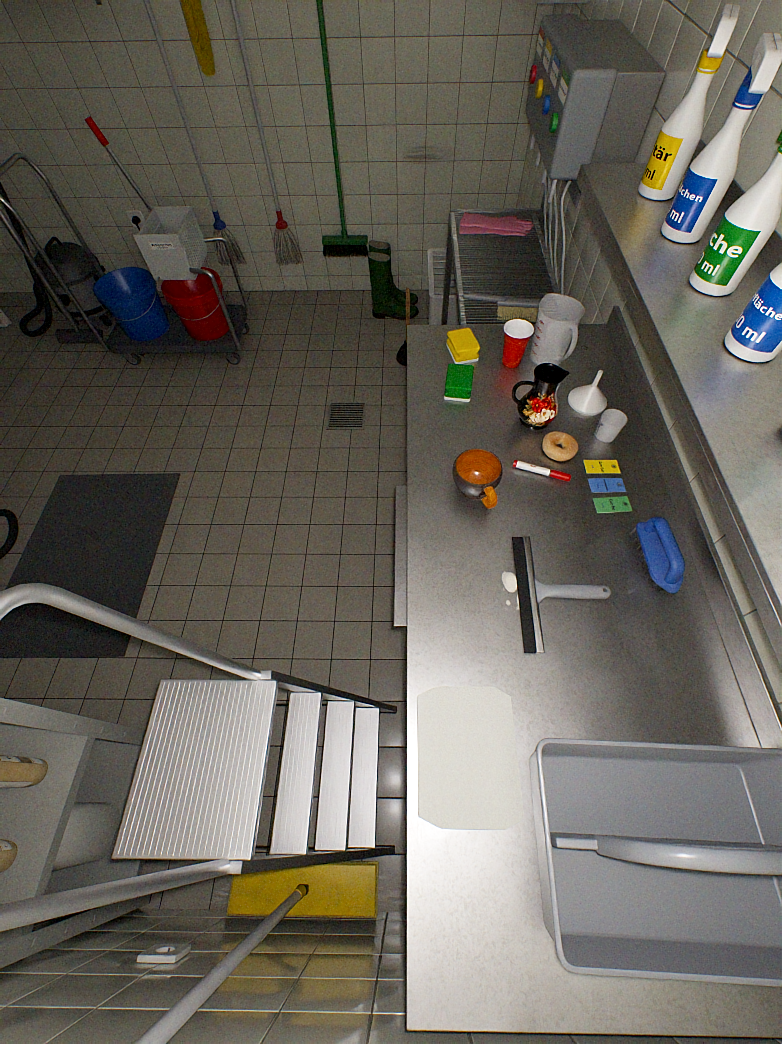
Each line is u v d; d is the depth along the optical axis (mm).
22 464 2256
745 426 577
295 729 1070
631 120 1144
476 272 1685
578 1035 672
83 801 1398
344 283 2953
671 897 657
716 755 690
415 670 832
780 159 586
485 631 869
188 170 2420
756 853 505
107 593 1878
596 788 728
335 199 2532
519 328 1210
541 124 1306
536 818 691
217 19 1944
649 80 1079
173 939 1077
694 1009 599
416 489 1045
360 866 1214
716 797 720
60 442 2329
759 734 763
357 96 2155
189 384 2542
